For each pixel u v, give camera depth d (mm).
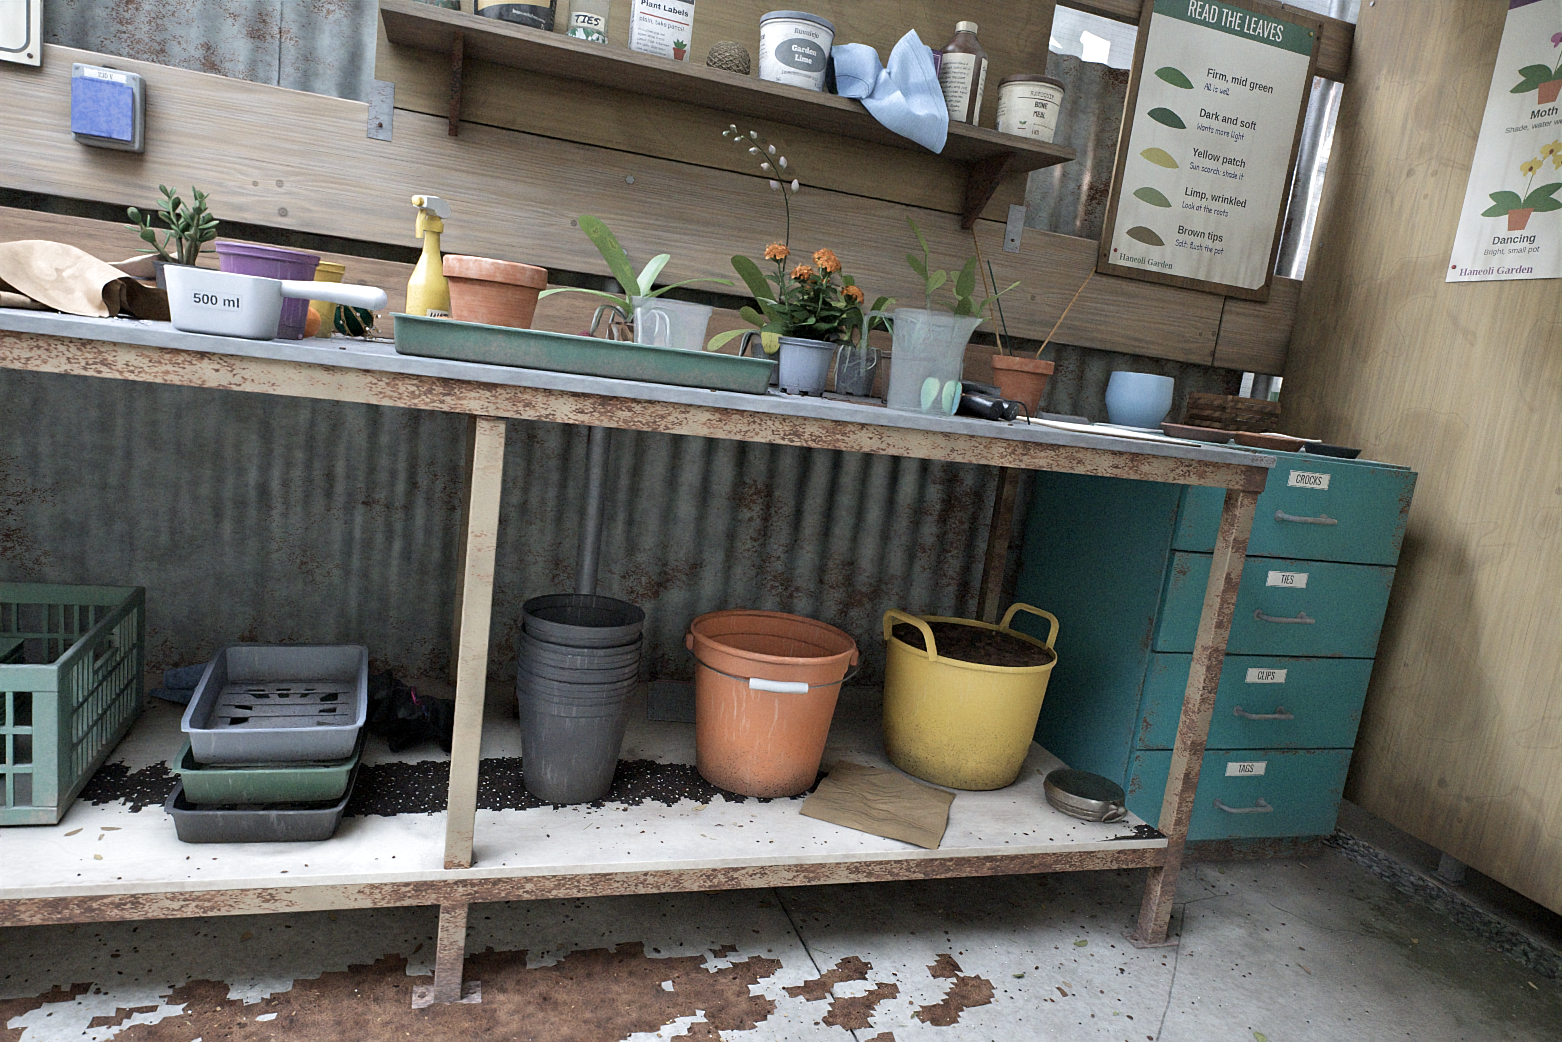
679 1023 1347
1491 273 1972
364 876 1258
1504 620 1904
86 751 1368
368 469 1965
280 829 1294
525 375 1187
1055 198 2301
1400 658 2105
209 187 1700
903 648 1751
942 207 2109
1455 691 1986
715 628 1762
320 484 1941
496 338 1237
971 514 2393
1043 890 1835
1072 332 2263
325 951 1403
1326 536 1932
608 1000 1372
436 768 1569
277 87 1702
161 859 1229
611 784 1592
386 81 1749
